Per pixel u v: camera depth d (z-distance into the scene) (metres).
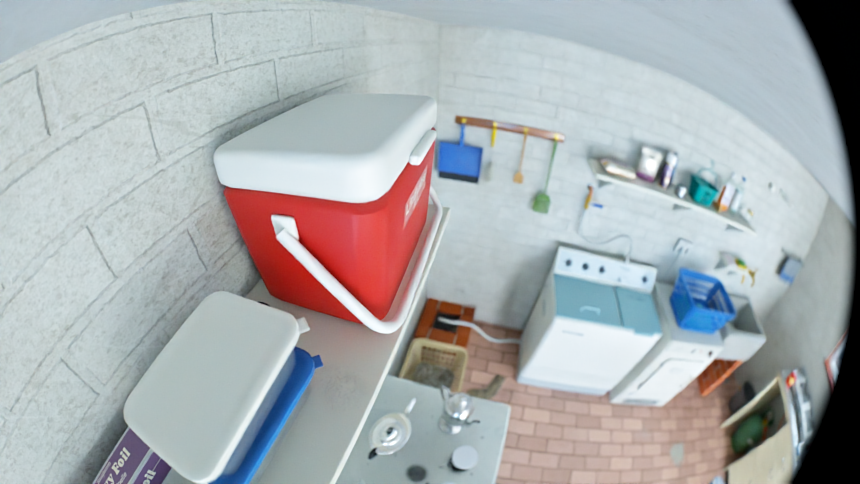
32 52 0.083
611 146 1.273
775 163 0.597
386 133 0.301
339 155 0.259
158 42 0.216
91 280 0.209
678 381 1.216
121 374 0.245
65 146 0.157
